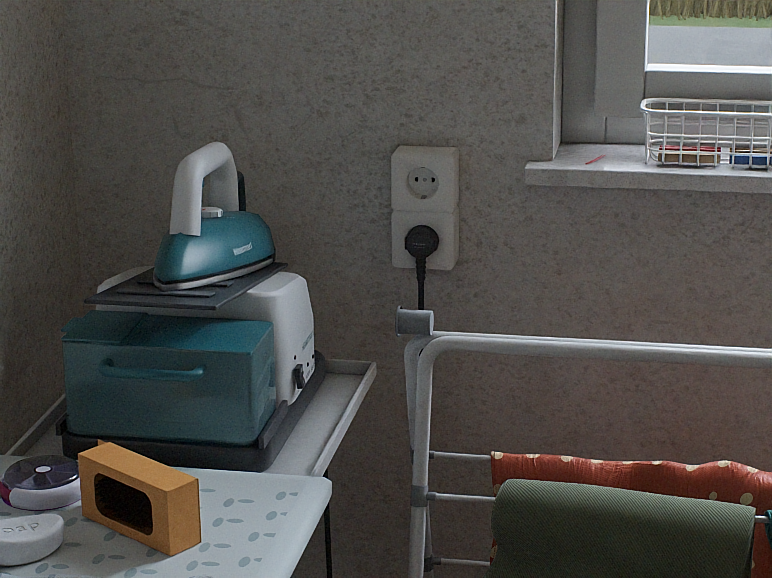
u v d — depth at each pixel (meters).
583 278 2.146
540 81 2.080
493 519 1.816
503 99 2.095
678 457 2.196
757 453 2.175
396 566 2.316
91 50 2.170
